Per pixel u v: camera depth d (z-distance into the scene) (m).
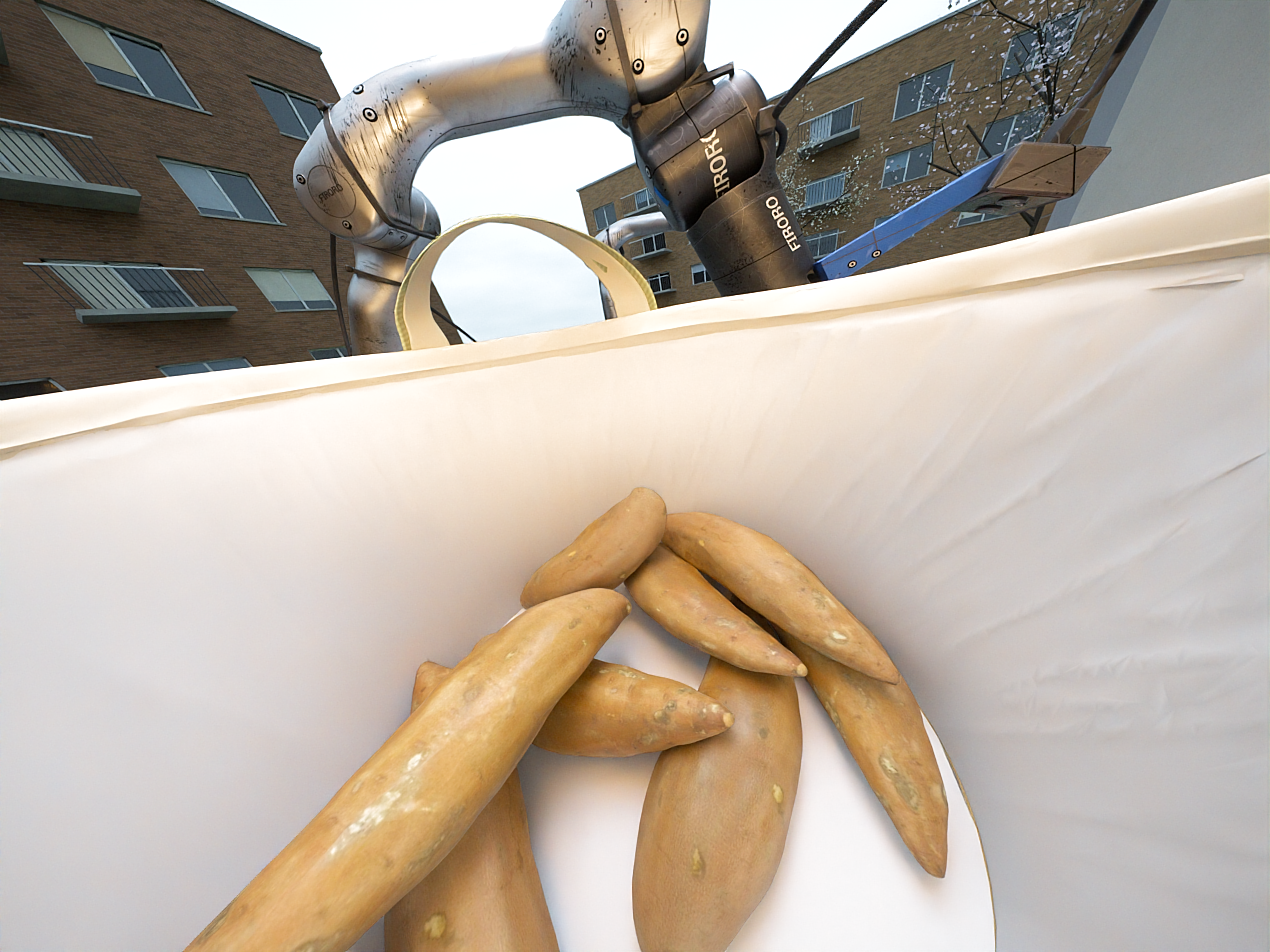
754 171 0.205
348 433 0.193
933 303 0.136
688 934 0.112
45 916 0.074
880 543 0.193
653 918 0.118
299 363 0.175
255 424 0.161
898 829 0.132
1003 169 0.168
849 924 0.125
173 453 0.137
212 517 0.143
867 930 0.123
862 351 0.164
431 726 0.123
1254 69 0.592
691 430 0.260
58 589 0.103
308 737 0.146
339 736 0.158
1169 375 0.087
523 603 0.273
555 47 0.181
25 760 0.085
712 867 0.120
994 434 0.129
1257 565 0.076
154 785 0.101
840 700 0.165
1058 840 0.109
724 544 0.219
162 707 0.111
